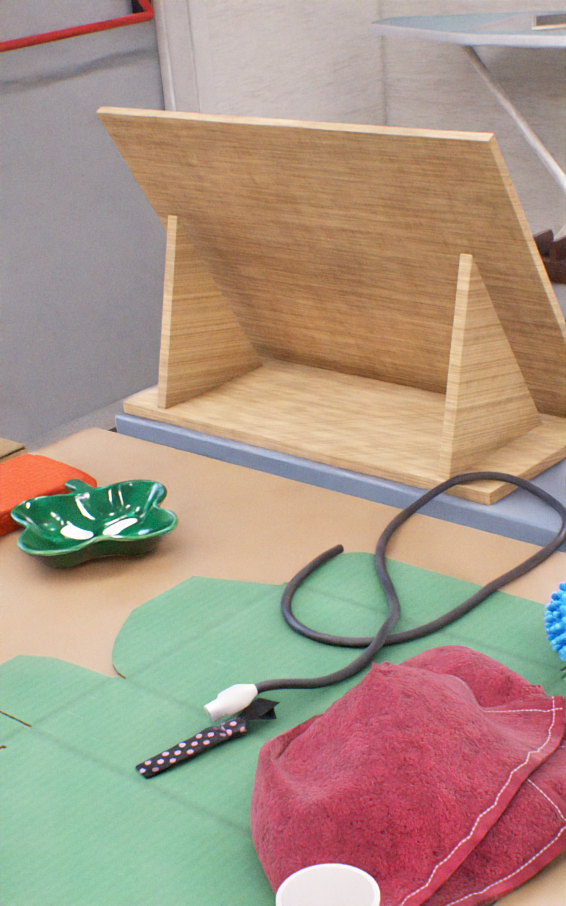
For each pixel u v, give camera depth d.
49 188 3.745
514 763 0.846
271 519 1.277
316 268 1.433
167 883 0.844
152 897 0.834
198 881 0.843
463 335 1.264
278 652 1.067
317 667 1.043
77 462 1.433
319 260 1.419
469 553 1.187
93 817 0.907
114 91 3.839
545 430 1.371
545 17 3.777
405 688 0.868
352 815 0.819
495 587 1.117
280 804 0.833
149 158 1.448
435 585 1.137
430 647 1.054
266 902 0.821
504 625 1.073
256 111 4.079
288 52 4.126
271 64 4.086
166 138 1.405
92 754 0.969
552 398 1.379
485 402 1.308
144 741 0.978
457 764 0.836
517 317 1.313
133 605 1.157
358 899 0.731
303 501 1.305
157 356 4.136
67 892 0.844
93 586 1.193
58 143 3.738
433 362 1.445
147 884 0.845
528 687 0.949
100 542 1.203
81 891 0.844
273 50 4.081
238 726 0.968
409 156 1.226
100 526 1.276
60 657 1.094
